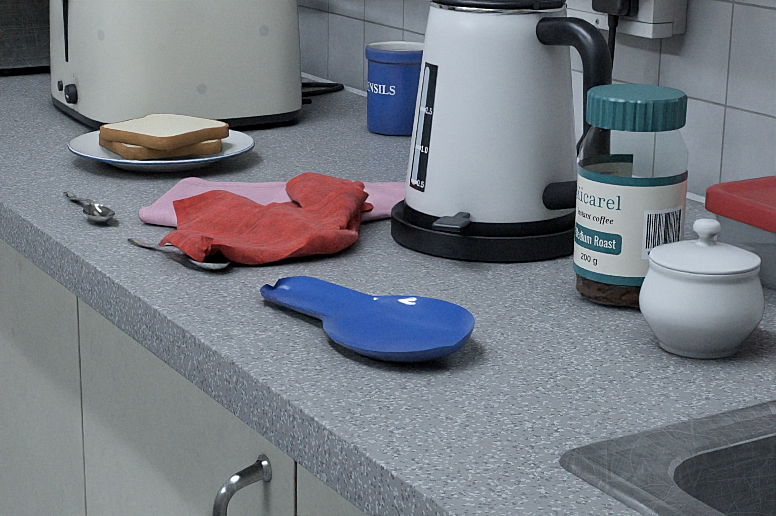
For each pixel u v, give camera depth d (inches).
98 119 71.75
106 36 70.35
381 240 55.07
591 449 36.82
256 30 72.34
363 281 50.23
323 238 52.14
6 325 66.70
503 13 51.38
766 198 51.00
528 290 49.57
